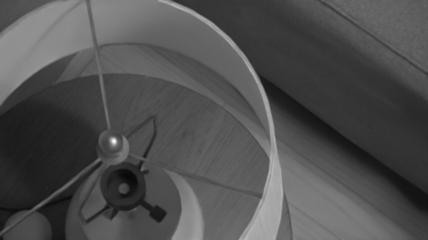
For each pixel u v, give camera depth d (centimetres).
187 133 141.2
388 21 135.7
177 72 195.3
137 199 99.8
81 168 139.6
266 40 159.4
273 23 151.1
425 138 151.9
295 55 157.3
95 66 195.0
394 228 189.5
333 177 191.4
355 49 139.7
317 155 192.3
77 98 141.9
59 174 139.3
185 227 122.7
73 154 140.0
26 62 99.5
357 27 137.2
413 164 163.3
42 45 97.4
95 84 142.5
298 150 192.4
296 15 142.3
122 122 141.3
